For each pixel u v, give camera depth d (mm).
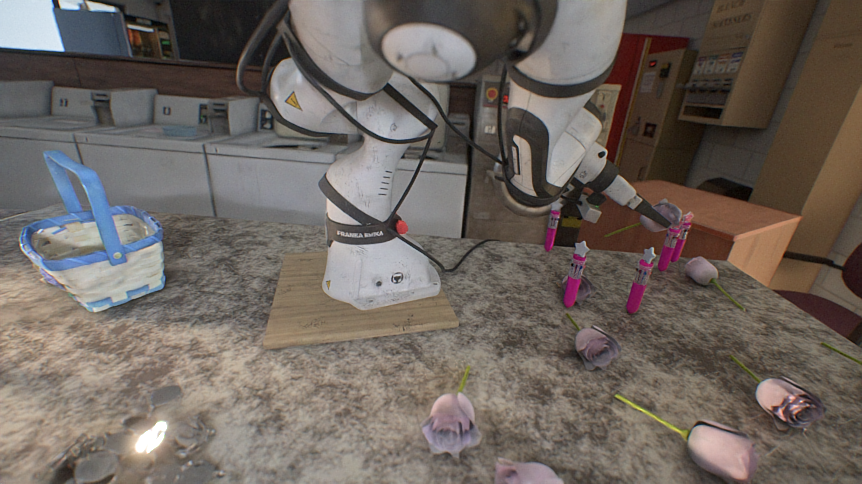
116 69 2392
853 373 577
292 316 584
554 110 397
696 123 3003
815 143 1838
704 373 552
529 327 628
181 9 2213
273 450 390
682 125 3015
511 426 440
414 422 435
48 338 521
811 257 1773
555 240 2044
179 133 1990
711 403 497
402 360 531
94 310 570
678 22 3541
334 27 322
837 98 1750
